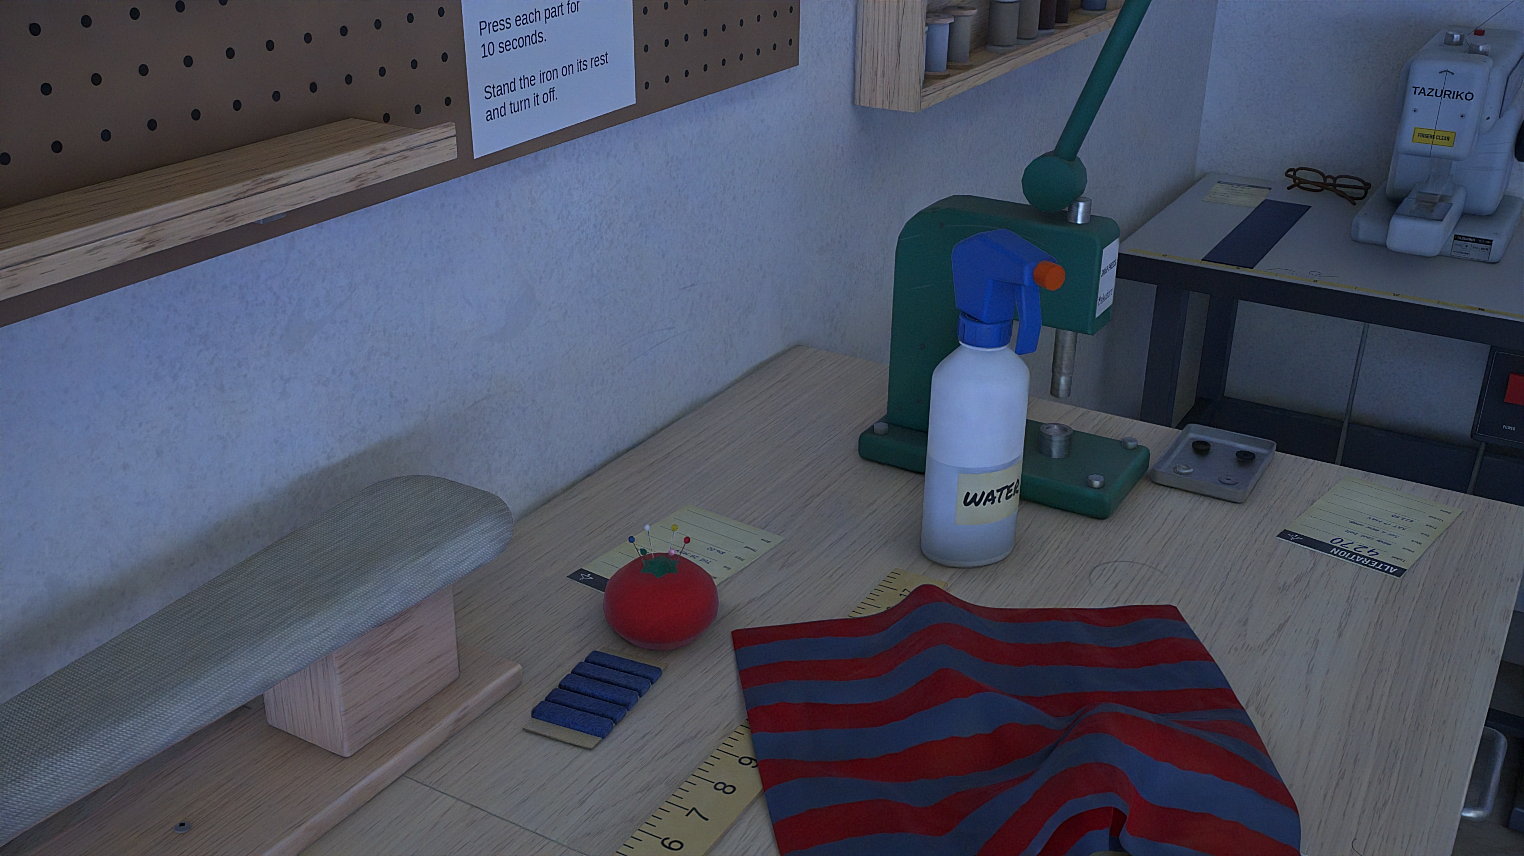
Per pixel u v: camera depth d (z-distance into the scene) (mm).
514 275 1002
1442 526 1060
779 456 1153
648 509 1070
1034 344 922
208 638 705
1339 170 2410
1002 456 969
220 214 655
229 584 750
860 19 1335
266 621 719
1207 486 1096
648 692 864
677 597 888
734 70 1139
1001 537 998
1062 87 1861
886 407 1241
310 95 782
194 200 642
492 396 1010
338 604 738
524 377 1036
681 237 1172
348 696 769
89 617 764
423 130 755
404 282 911
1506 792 2222
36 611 736
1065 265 1036
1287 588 981
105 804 746
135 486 771
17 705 655
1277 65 2401
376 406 914
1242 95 2445
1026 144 1796
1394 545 1034
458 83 878
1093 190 2065
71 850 715
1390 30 2299
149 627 713
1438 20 2261
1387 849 749
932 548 1000
